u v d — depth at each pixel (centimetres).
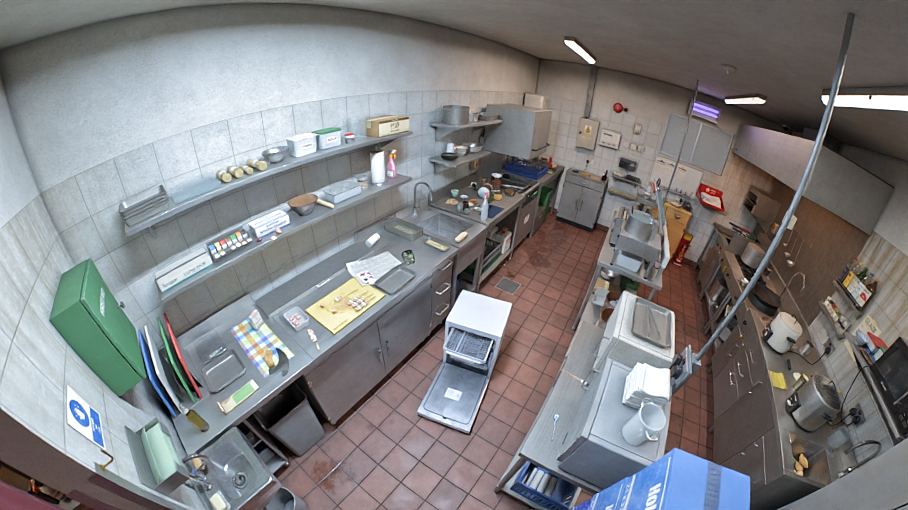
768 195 239.8
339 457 169.3
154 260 106.3
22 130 34.6
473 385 216.2
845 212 91.6
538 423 117.0
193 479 69.2
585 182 414.1
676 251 386.3
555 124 425.2
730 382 160.8
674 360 97.9
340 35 143.3
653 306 131.3
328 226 201.5
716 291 276.0
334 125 171.8
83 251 72.4
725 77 141.0
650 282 205.2
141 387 87.0
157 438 60.8
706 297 289.7
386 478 160.7
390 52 179.3
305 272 191.0
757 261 224.7
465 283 306.0
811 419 75.7
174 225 111.1
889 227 59.6
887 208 61.4
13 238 29.2
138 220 81.6
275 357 135.6
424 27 191.4
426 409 197.7
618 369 102.7
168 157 97.3
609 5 94.3
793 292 171.4
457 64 242.8
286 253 179.0
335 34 140.4
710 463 43.7
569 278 346.6
